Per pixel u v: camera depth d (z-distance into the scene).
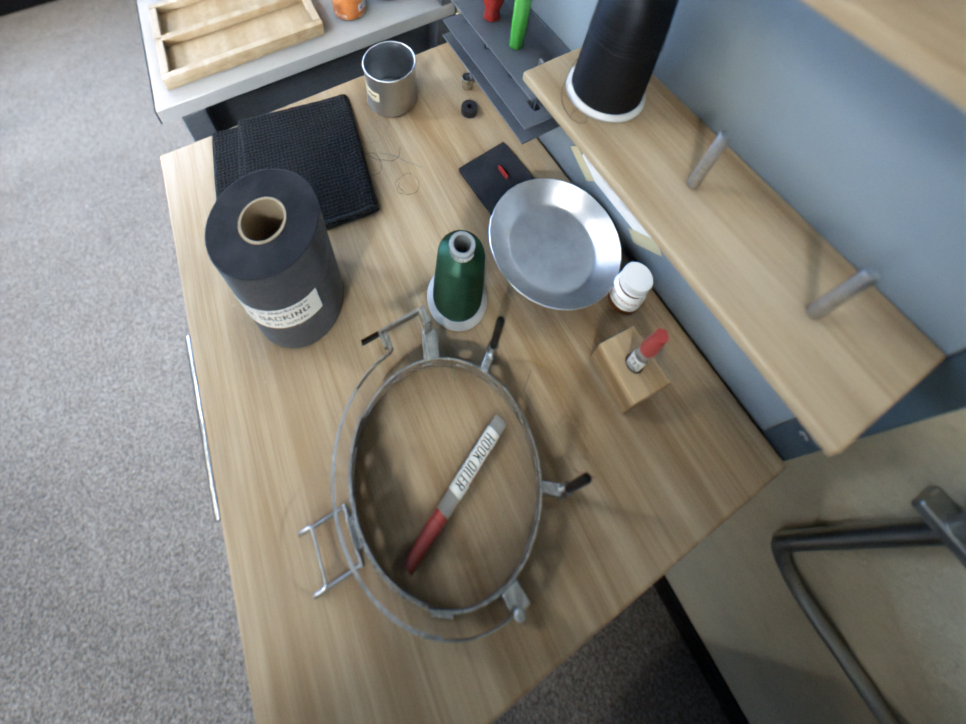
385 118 0.785
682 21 0.442
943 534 0.402
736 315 0.351
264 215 0.507
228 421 0.534
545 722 0.917
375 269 0.634
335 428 0.528
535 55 0.643
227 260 0.451
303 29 0.893
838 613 0.573
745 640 0.777
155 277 1.451
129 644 0.990
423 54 0.871
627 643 0.977
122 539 1.089
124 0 2.245
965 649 0.444
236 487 0.498
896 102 0.313
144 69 1.975
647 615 1.001
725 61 0.416
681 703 0.928
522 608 0.398
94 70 1.976
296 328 0.534
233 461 0.511
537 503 0.474
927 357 0.332
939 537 0.406
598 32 0.416
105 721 0.928
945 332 0.330
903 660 0.510
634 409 0.533
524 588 0.449
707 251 0.380
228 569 1.055
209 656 0.977
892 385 0.322
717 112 0.440
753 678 0.792
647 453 0.509
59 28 2.136
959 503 0.407
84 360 1.316
